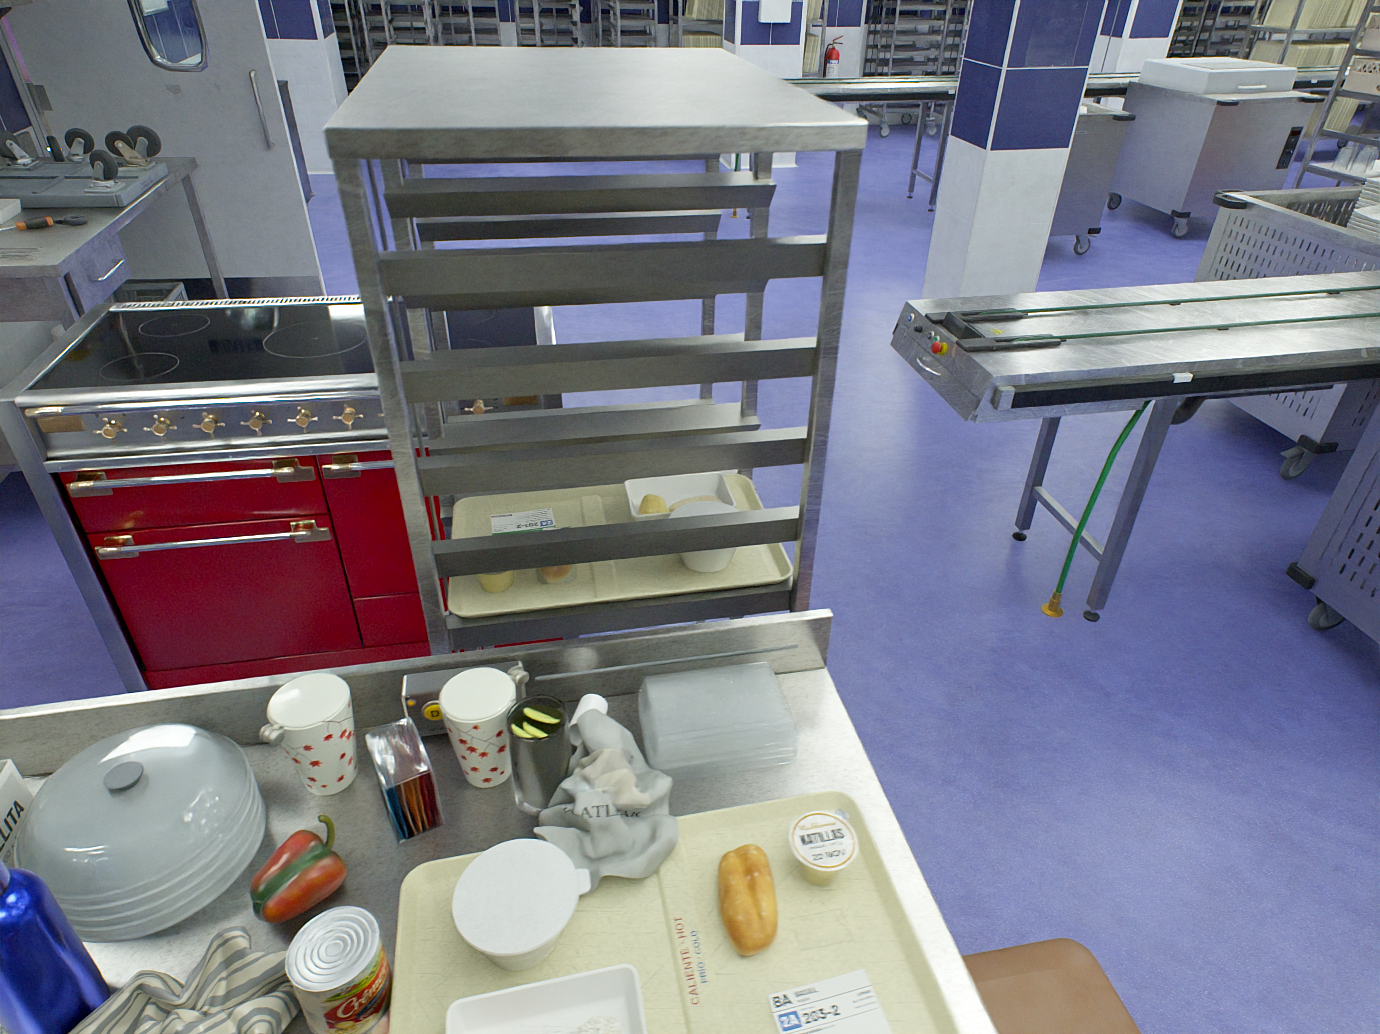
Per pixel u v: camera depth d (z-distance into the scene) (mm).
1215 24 9660
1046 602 2854
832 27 9329
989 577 2960
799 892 975
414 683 1111
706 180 1329
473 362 1077
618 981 863
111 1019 808
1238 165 6143
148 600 2284
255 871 991
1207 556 3090
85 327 2283
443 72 1228
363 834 1032
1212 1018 1770
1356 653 2684
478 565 1220
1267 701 2504
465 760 1054
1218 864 2059
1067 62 3845
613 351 1115
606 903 959
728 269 1060
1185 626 2769
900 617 2774
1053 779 2250
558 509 1533
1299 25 8042
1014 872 2024
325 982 802
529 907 876
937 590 2894
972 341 2316
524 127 908
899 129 9999
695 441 1199
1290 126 6066
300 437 2122
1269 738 2388
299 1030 852
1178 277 5678
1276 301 2644
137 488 2114
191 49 5987
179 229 4280
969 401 2242
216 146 4115
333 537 2284
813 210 6968
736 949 908
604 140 929
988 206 4127
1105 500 3388
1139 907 1962
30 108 3883
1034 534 3182
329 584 2359
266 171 4203
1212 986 1822
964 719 2415
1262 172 6210
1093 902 1968
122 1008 812
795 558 1319
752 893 929
